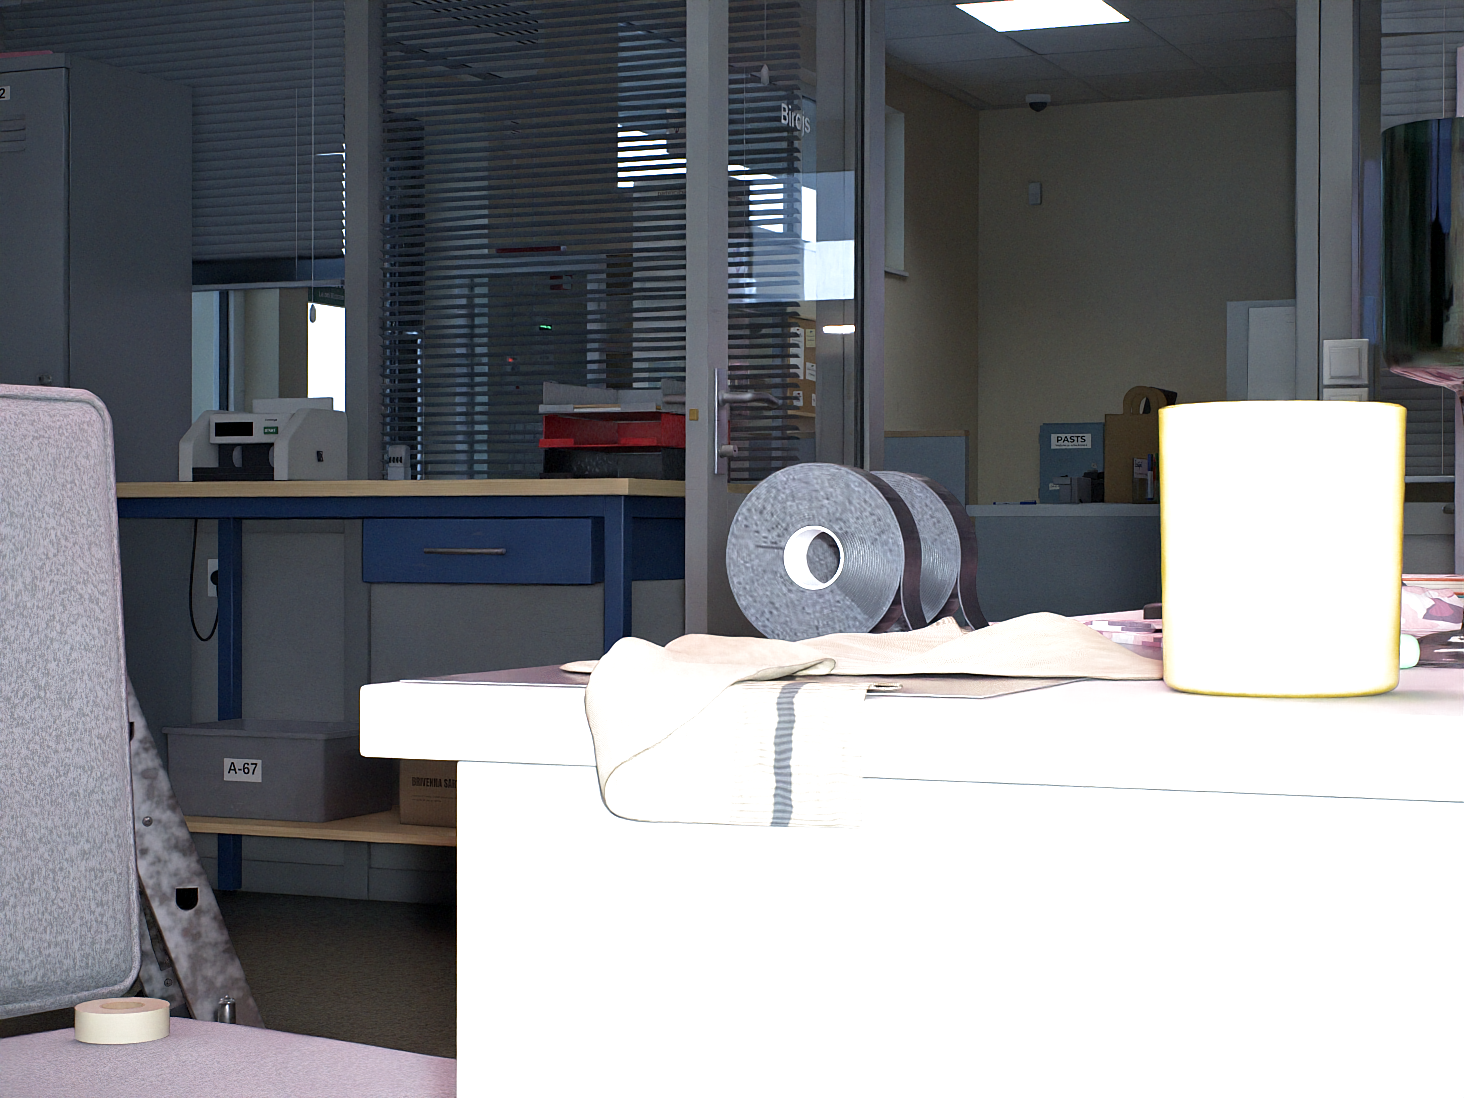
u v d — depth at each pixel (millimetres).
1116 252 12676
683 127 5756
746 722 835
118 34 5916
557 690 869
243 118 5784
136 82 5601
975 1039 809
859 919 824
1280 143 12353
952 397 12597
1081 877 795
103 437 1837
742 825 840
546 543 4796
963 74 11960
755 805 831
